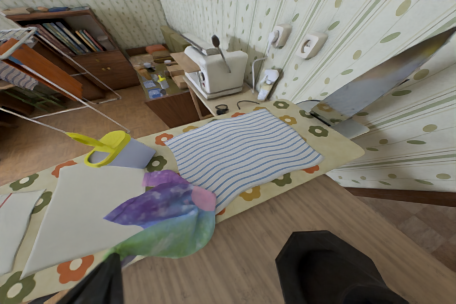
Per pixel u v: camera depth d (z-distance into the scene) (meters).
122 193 0.237
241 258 0.215
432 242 0.801
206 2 0.694
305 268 0.194
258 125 0.334
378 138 0.353
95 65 1.528
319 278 0.170
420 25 0.219
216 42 0.384
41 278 0.172
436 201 0.314
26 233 0.203
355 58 0.309
